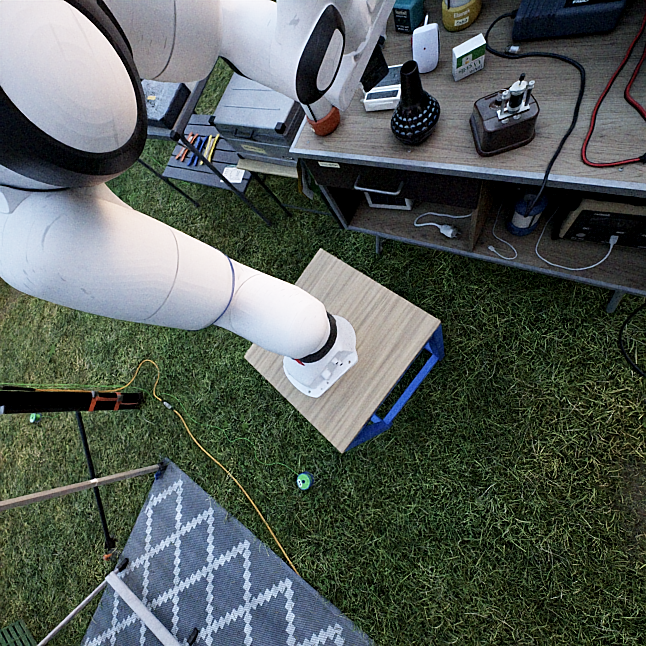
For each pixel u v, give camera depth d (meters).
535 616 0.993
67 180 0.182
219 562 1.469
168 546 1.604
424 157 0.685
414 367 1.308
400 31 0.781
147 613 1.482
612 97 0.561
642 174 0.518
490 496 1.103
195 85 1.143
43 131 0.154
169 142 2.399
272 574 1.356
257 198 1.866
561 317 1.130
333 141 0.799
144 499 1.741
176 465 1.702
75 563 1.825
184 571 1.535
